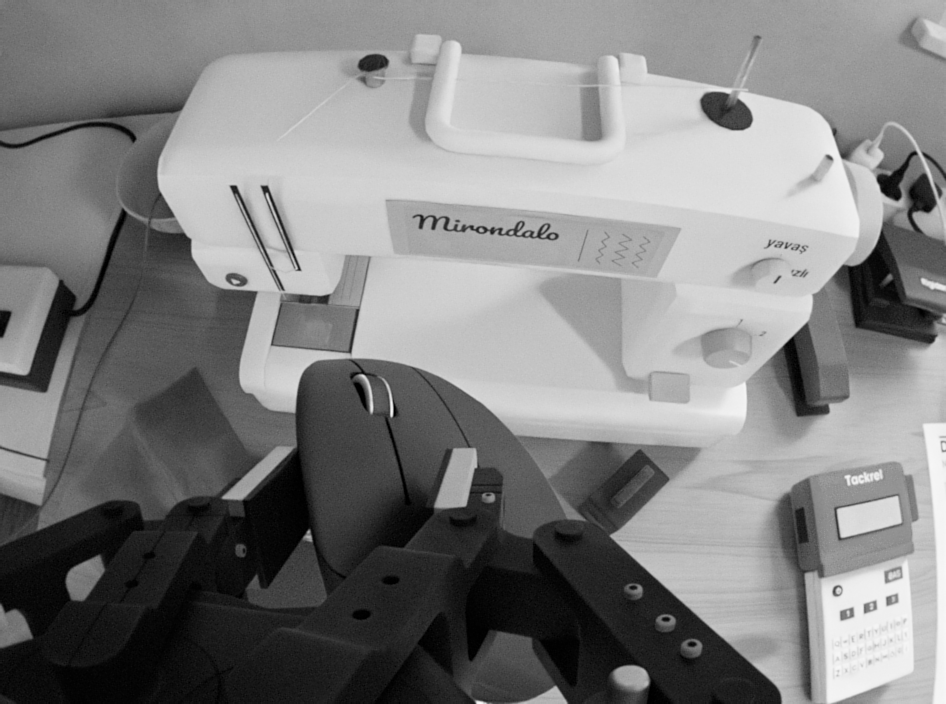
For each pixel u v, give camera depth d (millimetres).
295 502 148
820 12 478
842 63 529
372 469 153
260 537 126
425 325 461
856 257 310
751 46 253
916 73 506
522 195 279
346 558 133
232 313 549
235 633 76
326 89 298
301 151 280
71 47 586
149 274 567
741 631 436
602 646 77
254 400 516
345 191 284
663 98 299
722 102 298
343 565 132
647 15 534
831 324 493
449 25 576
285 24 580
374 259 484
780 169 281
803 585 449
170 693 62
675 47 565
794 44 525
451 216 291
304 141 283
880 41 485
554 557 95
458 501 121
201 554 95
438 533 105
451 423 184
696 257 302
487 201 283
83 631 60
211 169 281
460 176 278
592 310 468
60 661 53
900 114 567
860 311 546
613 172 276
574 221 285
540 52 599
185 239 583
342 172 279
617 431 463
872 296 527
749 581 453
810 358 489
